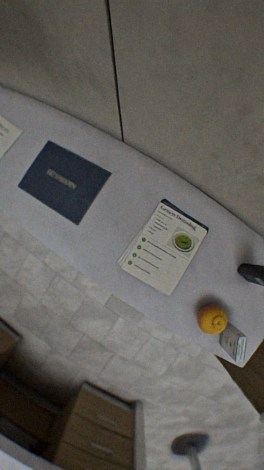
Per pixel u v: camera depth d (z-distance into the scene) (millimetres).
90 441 784
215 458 1318
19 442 777
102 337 1376
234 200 425
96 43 204
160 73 215
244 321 477
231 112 213
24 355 1363
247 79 153
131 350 1373
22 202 486
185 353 1374
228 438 1332
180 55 171
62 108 483
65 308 1383
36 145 493
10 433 779
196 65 174
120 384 1360
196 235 479
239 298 480
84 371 1363
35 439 782
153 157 486
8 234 1401
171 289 473
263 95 159
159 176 490
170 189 489
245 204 407
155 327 1381
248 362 765
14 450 488
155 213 480
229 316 478
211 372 1367
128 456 780
